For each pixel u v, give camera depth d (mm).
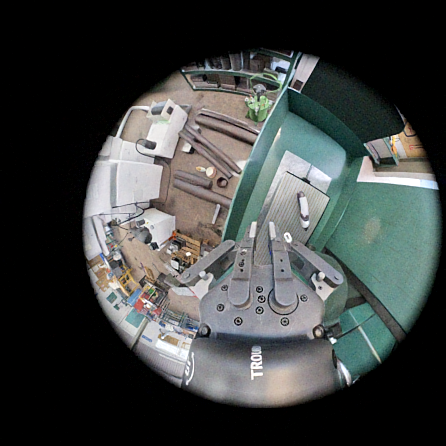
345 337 176
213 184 1353
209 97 724
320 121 365
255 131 999
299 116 397
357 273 404
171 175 1190
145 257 1785
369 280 320
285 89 217
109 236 1350
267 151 477
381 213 346
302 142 475
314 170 536
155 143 678
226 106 855
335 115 268
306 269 80
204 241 1603
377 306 224
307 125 424
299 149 494
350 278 443
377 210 373
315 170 536
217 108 851
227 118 858
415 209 158
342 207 576
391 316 139
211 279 66
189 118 843
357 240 475
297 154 507
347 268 491
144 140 514
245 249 87
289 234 576
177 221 1513
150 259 1818
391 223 282
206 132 1010
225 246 89
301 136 458
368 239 402
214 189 1385
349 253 505
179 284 1867
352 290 363
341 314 248
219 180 1291
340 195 613
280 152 500
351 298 319
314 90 183
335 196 624
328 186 580
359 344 120
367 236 413
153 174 948
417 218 148
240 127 984
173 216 1409
